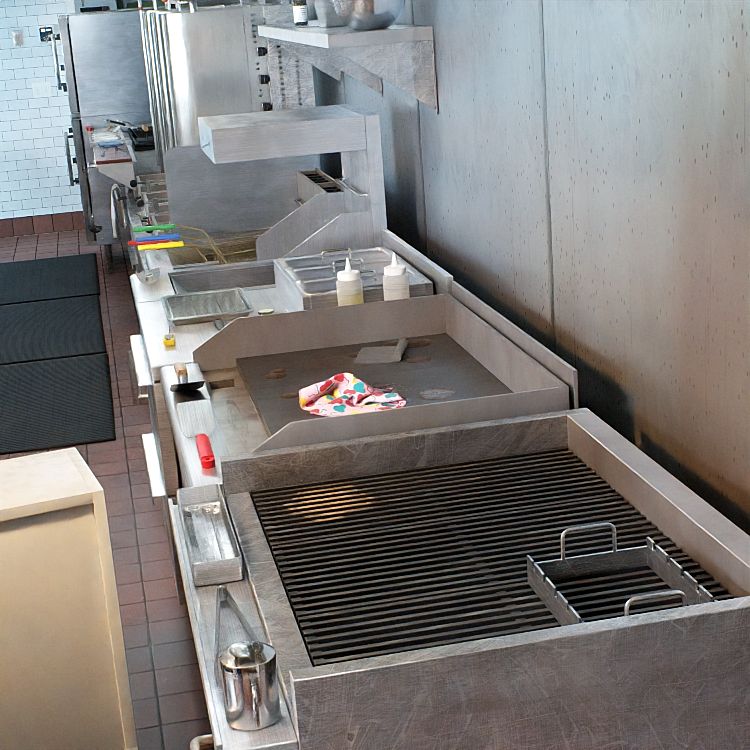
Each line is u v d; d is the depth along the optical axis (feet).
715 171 7.551
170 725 11.907
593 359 9.850
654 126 8.284
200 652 6.465
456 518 7.769
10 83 36.600
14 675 10.284
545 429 8.740
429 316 11.765
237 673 5.758
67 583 10.276
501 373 10.296
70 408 21.259
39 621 10.262
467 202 12.657
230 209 18.029
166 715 12.079
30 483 10.404
